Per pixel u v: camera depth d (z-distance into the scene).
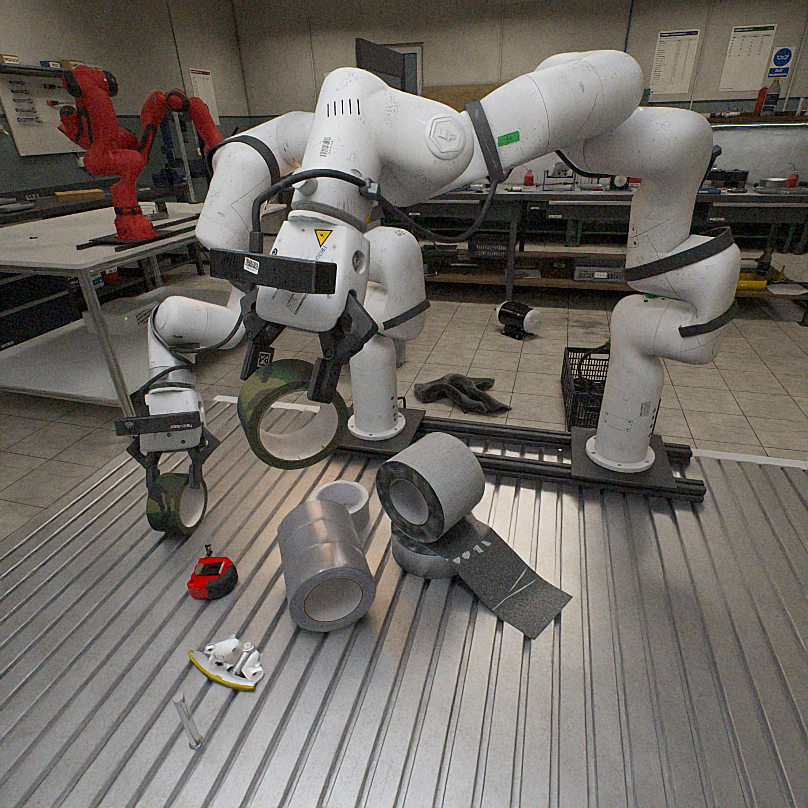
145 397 0.877
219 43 6.516
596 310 4.222
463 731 0.592
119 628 0.726
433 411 2.816
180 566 0.827
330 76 0.473
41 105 4.387
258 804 0.533
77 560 0.844
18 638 0.716
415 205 4.122
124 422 0.815
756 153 3.870
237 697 0.634
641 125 0.649
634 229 0.772
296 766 0.567
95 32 4.839
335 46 6.585
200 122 2.990
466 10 6.044
